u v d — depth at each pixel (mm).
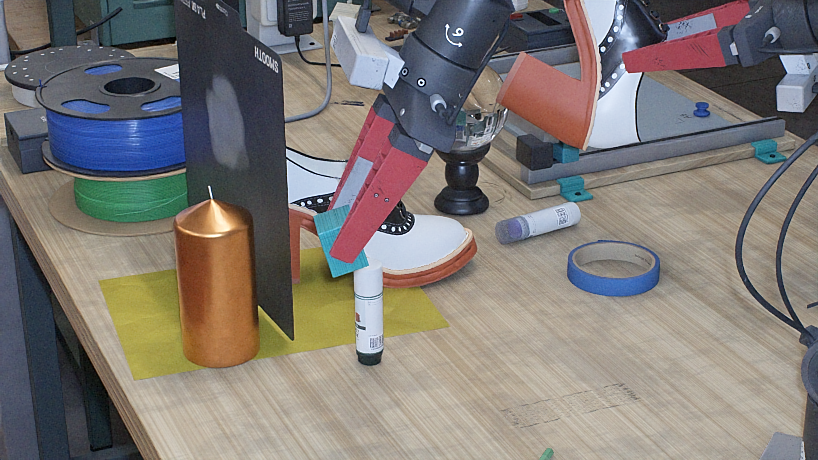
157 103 1655
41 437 2314
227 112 1466
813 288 1533
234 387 1371
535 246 1627
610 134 1509
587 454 1268
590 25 1493
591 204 1723
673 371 1389
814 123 4042
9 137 1858
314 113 1981
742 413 1323
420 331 1460
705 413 1324
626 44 1491
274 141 1371
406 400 1348
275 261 1431
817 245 1622
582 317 1483
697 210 1706
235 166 1479
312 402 1346
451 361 1409
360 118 1974
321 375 1388
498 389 1363
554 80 1504
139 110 1630
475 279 1558
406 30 2270
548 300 1515
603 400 1345
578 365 1400
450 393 1358
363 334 1388
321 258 1605
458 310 1498
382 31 2303
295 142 1901
